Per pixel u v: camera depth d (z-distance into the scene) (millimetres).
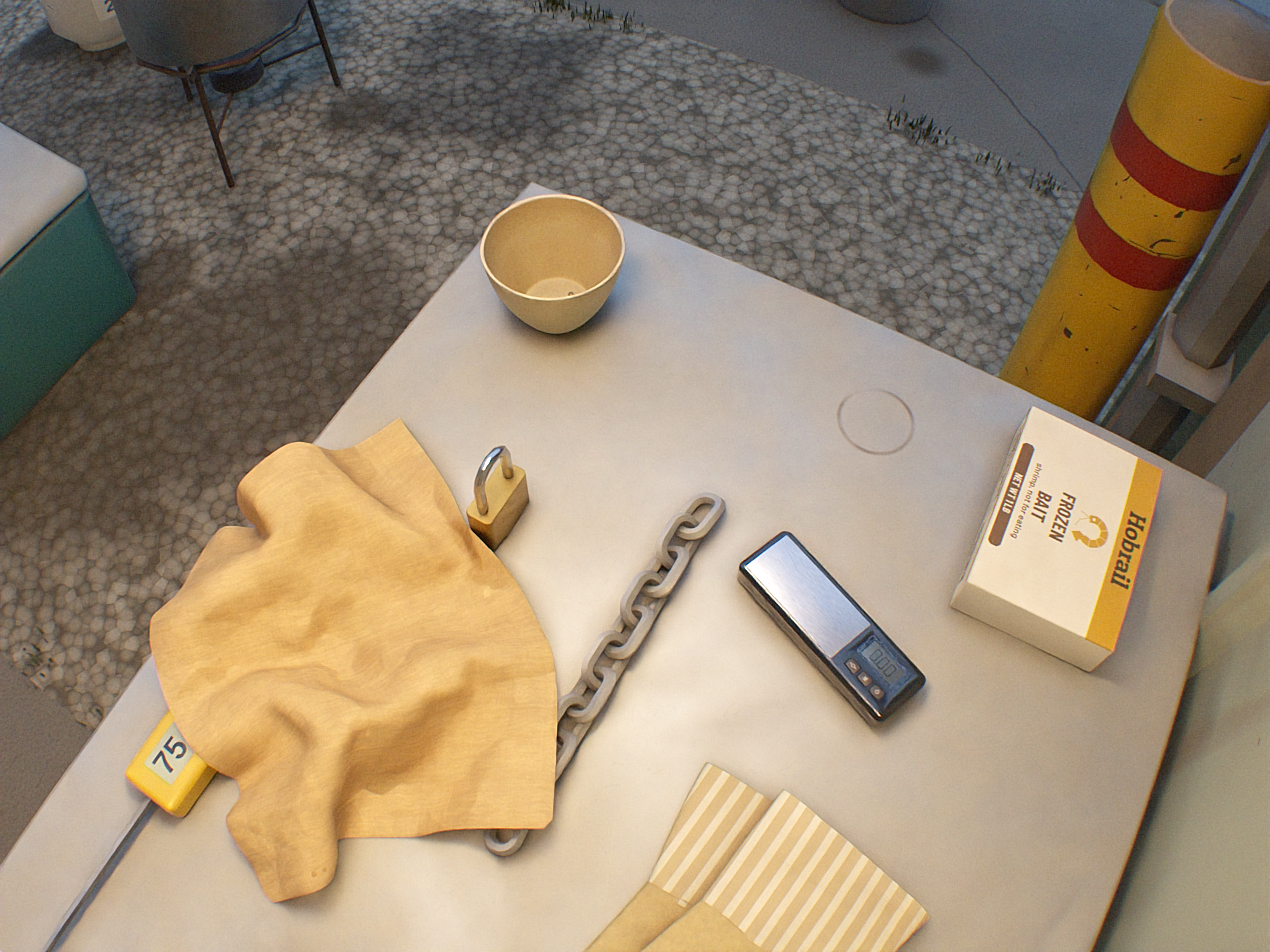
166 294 1913
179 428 1743
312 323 1853
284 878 539
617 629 629
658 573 656
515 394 734
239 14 1737
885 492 679
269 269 1931
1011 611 596
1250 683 519
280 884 542
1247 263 757
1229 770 489
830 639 604
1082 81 2187
